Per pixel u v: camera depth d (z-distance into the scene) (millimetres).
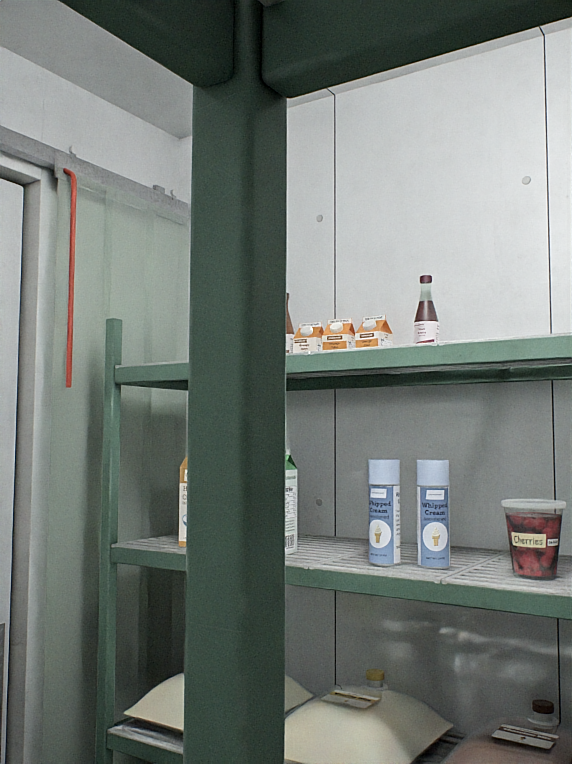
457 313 1874
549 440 1732
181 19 274
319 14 289
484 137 1867
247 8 303
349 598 1984
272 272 307
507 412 1790
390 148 2008
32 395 1910
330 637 2007
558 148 1766
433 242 1922
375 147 2033
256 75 303
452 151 1911
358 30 279
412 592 1392
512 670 1743
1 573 1862
